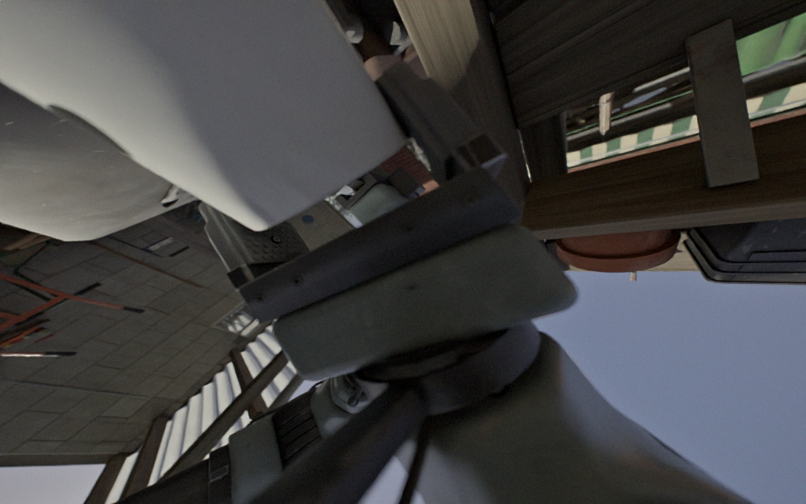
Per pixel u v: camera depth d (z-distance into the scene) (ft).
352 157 0.178
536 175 1.119
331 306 0.205
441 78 0.694
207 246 4.553
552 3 0.559
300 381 5.026
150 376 7.601
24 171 0.500
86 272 6.758
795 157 0.467
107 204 0.852
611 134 7.962
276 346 8.163
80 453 6.468
